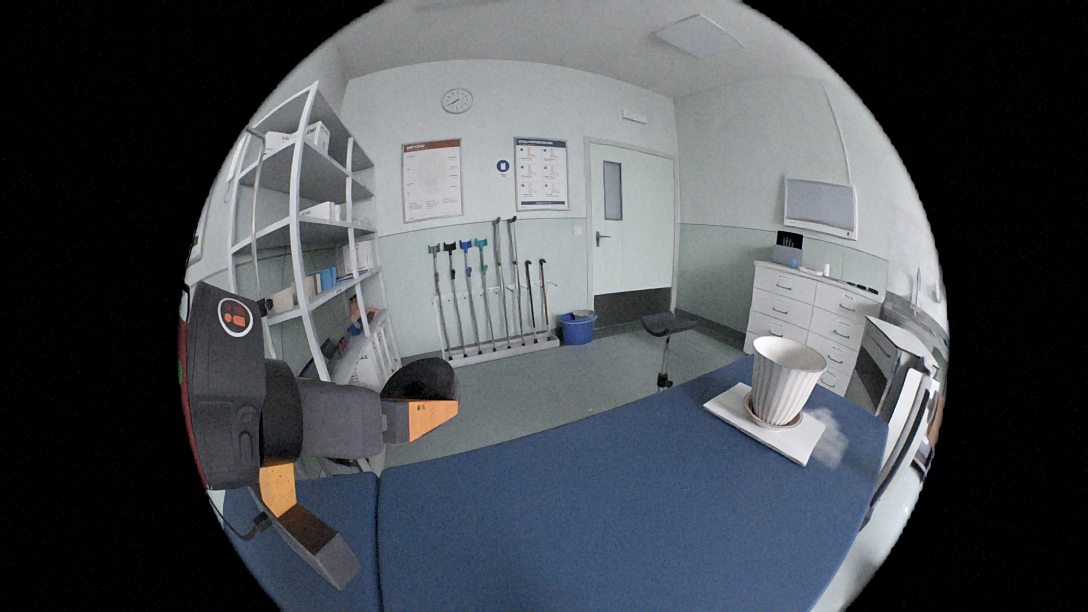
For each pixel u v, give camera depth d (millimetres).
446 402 220
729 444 516
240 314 57
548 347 2760
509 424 1695
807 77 804
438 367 274
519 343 2820
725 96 1888
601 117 2351
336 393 116
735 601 215
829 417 518
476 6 768
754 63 1132
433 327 2465
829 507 291
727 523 345
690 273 3280
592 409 1817
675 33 1087
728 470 451
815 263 1765
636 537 355
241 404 54
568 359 2527
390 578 261
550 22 1147
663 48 1417
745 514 351
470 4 718
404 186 1914
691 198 2931
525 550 343
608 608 251
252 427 62
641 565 308
